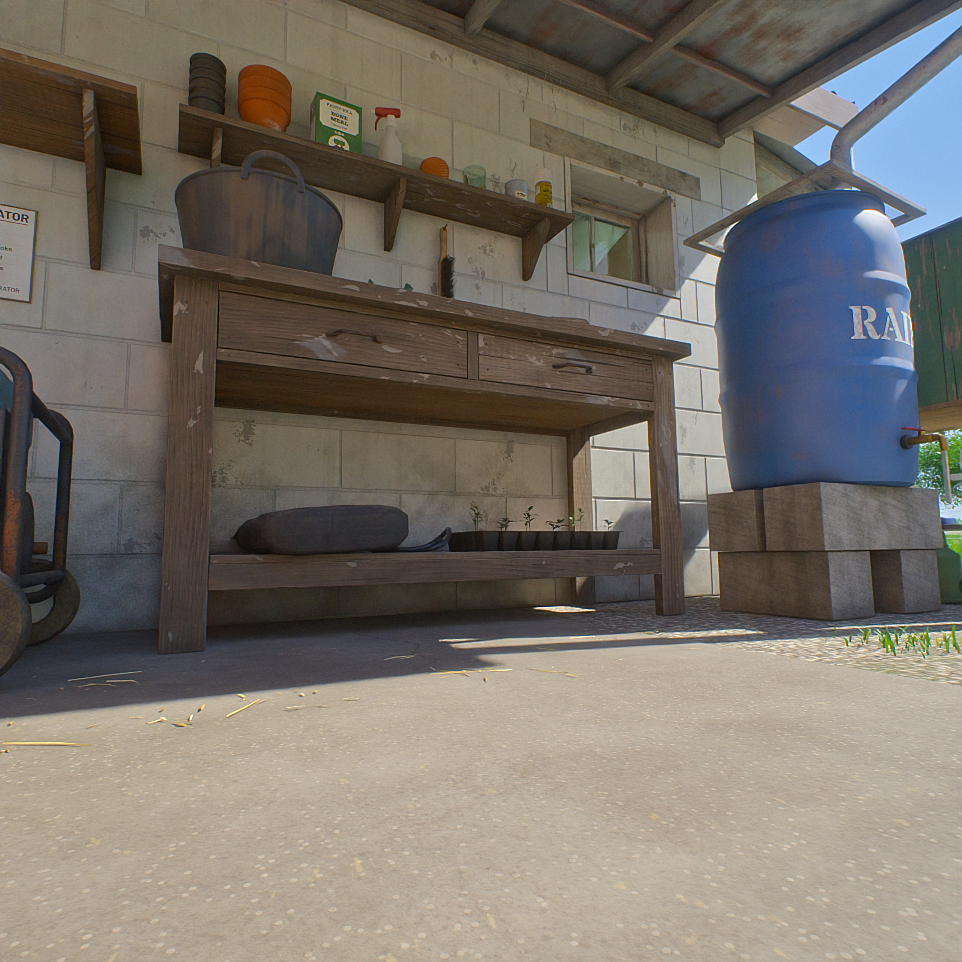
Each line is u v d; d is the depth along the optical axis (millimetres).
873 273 1808
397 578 1500
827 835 436
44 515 1608
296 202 1505
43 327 1654
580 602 2271
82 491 1652
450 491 2137
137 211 1788
